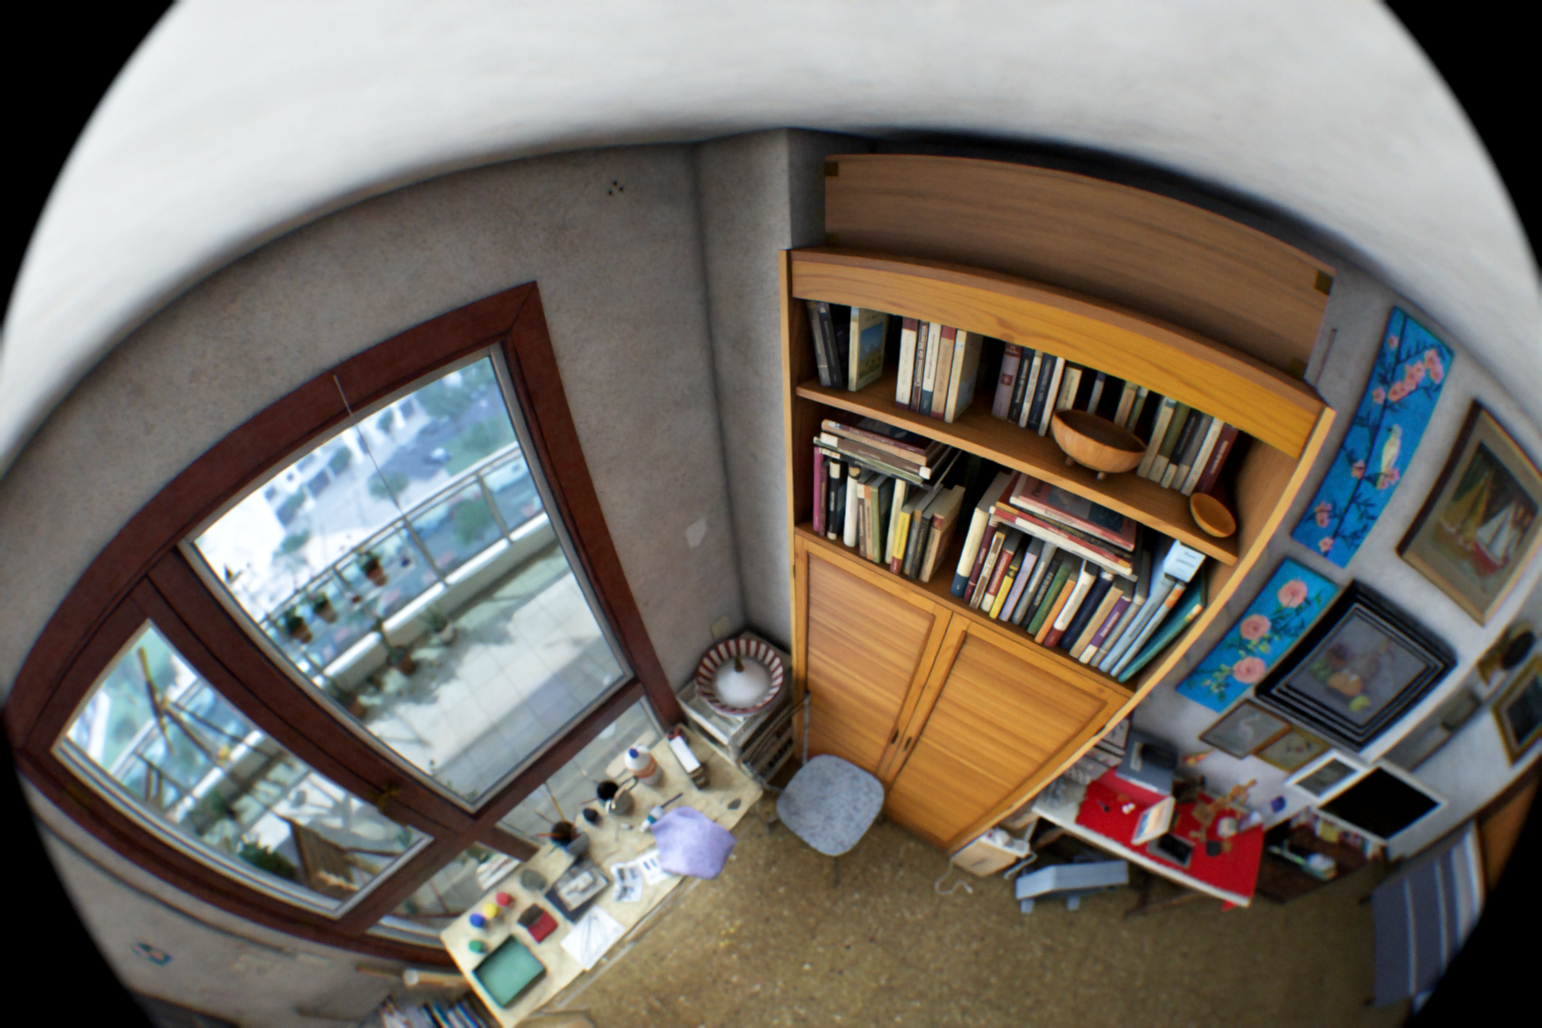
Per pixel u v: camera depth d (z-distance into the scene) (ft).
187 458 0.971
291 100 0.255
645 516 3.848
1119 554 2.099
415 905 4.498
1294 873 2.811
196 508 1.053
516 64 0.602
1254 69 0.234
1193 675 3.226
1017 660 2.928
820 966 4.547
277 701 1.633
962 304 2.000
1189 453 1.916
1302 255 0.916
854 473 3.132
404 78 0.434
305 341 1.366
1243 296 1.244
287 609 5.690
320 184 0.756
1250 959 2.630
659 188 2.586
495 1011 2.482
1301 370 1.174
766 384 3.511
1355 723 1.882
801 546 3.855
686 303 3.250
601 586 3.698
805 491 3.708
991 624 2.940
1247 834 2.904
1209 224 1.186
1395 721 1.418
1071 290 1.825
